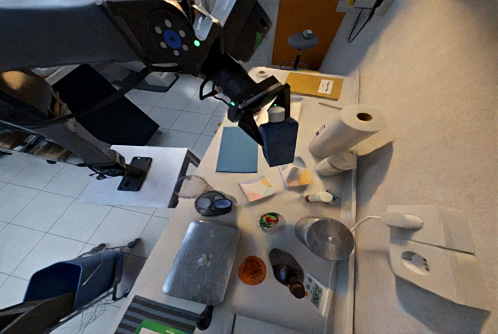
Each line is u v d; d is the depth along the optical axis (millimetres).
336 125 371
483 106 223
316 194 389
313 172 511
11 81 167
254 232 430
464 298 166
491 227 180
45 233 1244
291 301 362
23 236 1236
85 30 135
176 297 368
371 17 763
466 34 280
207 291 342
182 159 531
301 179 482
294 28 1649
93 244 1203
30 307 635
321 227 339
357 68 685
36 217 1303
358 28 921
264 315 351
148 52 164
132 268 1128
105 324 992
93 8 125
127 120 1234
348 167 399
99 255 955
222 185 495
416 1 455
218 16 165
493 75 223
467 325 175
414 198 278
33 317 617
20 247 1201
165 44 155
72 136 253
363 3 724
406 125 347
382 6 611
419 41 391
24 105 172
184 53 168
